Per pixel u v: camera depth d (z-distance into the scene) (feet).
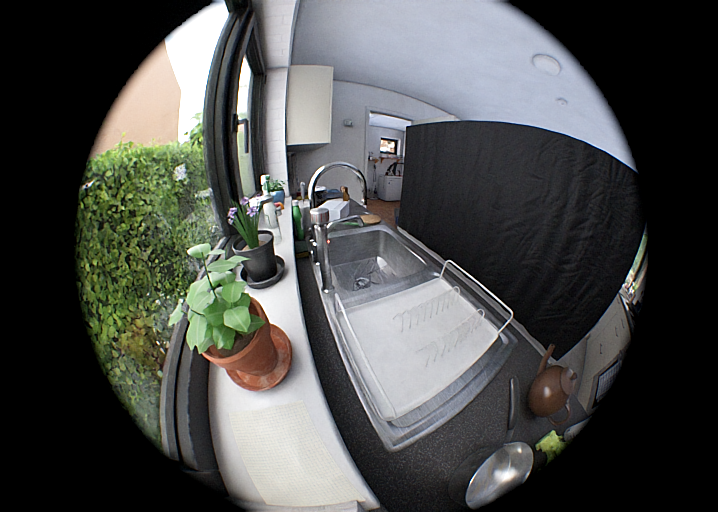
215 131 0.884
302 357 0.680
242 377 0.492
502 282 1.911
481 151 1.800
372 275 2.972
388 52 2.433
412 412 0.705
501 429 0.336
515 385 0.468
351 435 0.565
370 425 0.635
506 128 1.249
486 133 1.586
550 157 0.832
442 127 2.293
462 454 0.293
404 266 2.759
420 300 1.647
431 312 1.415
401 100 5.846
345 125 5.751
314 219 1.284
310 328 1.333
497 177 1.696
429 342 1.199
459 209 2.534
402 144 16.090
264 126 2.563
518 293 1.621
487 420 0.468
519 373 0.699
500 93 2.675
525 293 1.515
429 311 1.509
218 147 0.987
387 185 15.852
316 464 0.211
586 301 0.525
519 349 0.912
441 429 0.534
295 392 0.510
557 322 0.928
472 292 1.717
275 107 2.417
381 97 5.514
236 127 1.080
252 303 0.570
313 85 2.525
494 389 0.680
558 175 0.809
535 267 1.356
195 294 0.298
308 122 3.041
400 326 1.367
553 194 0.958
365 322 1.407
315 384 0.563
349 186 7.381
